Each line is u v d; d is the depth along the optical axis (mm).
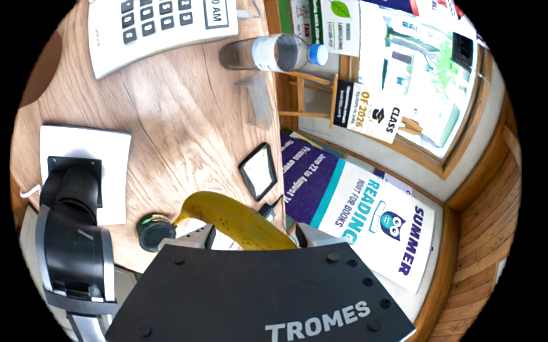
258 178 472
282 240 124
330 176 1365
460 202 763
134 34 80
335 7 677
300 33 1159
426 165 1072
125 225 205
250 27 213
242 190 447
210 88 236
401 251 791
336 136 1832
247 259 72
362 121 1168
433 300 430
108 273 64
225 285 54
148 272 51
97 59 66
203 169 309
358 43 828
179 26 110
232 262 69
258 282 57
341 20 752
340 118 1286
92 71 77
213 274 59
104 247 72
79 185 84
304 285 54
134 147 181
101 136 123
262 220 136
